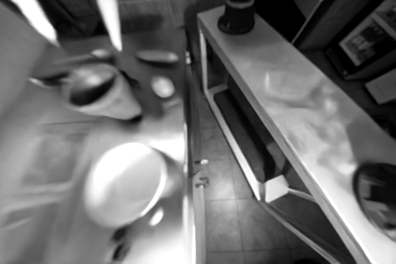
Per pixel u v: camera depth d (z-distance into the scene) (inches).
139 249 7.03
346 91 49.36
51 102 11.86
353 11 44.51
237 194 37.42
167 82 9.87
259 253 31.79
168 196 8.02
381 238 9.08
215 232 34.09
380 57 39.18
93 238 7.37
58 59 14.43
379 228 9.04
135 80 11.39
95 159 9.33
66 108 11.45
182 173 8.54
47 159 10.57
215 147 43.66
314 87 14.85
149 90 11.71
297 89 14.90
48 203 10.13
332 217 10.85
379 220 9.23
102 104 6.66
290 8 58.97
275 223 34.05
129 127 10.25
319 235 32.43
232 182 38.83
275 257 31.29
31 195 8.44
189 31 47.86
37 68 14.03
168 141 9.55
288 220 21.01
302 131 12.79
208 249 32.74
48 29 5.23
